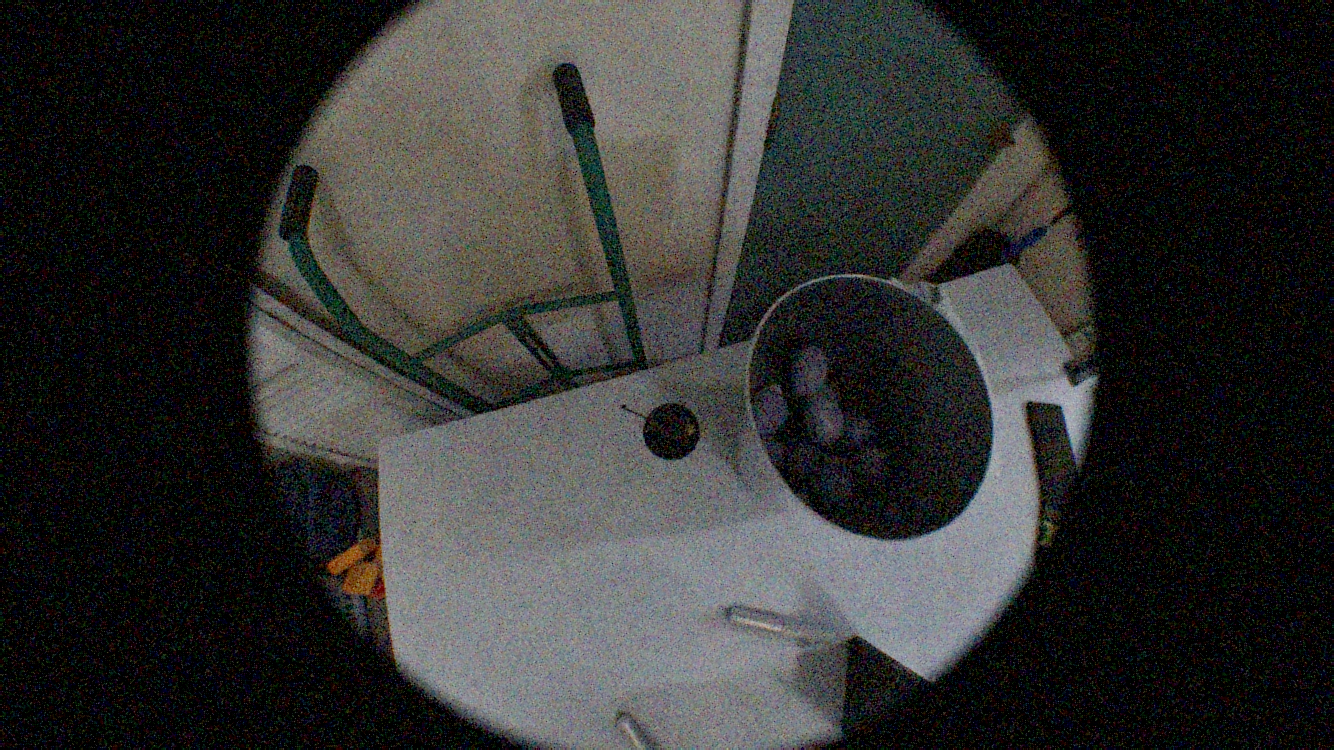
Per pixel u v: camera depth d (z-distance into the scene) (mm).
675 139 513
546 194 524
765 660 404
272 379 452
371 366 602
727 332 1267
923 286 672
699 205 661
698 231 729
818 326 434
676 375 607
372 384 590
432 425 855
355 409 639
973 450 282
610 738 354
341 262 464
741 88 447
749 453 355
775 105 487
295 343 417
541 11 298
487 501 512
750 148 550
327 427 627
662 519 502
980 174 835
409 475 527
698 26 364
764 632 423
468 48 303
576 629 429
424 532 484
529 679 391
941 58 468
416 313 640
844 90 502
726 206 662
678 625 432
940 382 351
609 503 513
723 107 484
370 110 309
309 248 297
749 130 516
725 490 519
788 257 945
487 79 342
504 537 487
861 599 434
